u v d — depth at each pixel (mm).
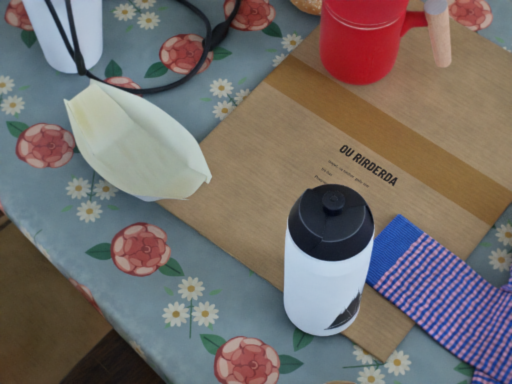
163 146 1140
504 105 1173
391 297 1046
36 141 1145
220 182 1117
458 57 1206
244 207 1101
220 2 1248
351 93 1178
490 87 1185
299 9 1244
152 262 1072
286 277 977
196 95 1179
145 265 1070
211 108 1170
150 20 1233
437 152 1140
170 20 1233
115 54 1206
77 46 1096
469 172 1127
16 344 1848
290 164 1129
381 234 1083
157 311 1045
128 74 1192
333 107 1168
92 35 1148
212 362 1018
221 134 1148
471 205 1107
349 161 1132
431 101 1174
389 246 1076
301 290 958
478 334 1031
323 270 915
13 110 1165
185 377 1010
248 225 1091
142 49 1211
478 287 1058
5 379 1815
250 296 1054
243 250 1076
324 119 1160
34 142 1144
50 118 1160
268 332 1035
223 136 1146
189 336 1031
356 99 1174
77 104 1131
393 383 1010
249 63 1203
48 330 1862
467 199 1110
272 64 1202
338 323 1004
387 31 1098
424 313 1039
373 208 1103
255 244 1079
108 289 1056
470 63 1202
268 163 1130
